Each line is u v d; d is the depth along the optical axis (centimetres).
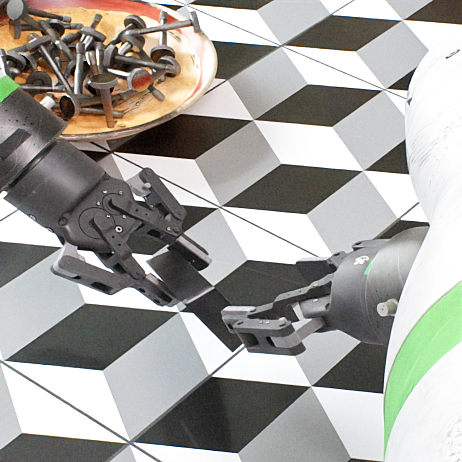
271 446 99.8
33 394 103.1
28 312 110.3
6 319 109.5
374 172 127.6
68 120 128.8
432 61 60.7
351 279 78.0
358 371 106.4
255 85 138.9
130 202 101.0
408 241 74.3
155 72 132.2
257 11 151.0
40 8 141.9
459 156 46.9
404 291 36.2
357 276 77.7
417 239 73.8
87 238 98.7
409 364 30.3
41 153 97.3
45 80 132.1
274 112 135.1
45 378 104.4
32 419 101.0
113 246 98.9
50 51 134.3
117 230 100.2
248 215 121.6
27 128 95.5
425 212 51.3
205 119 133.6
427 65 61.1
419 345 30.4
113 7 142.7
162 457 98.6
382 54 144.7
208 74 131.4
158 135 131.1
